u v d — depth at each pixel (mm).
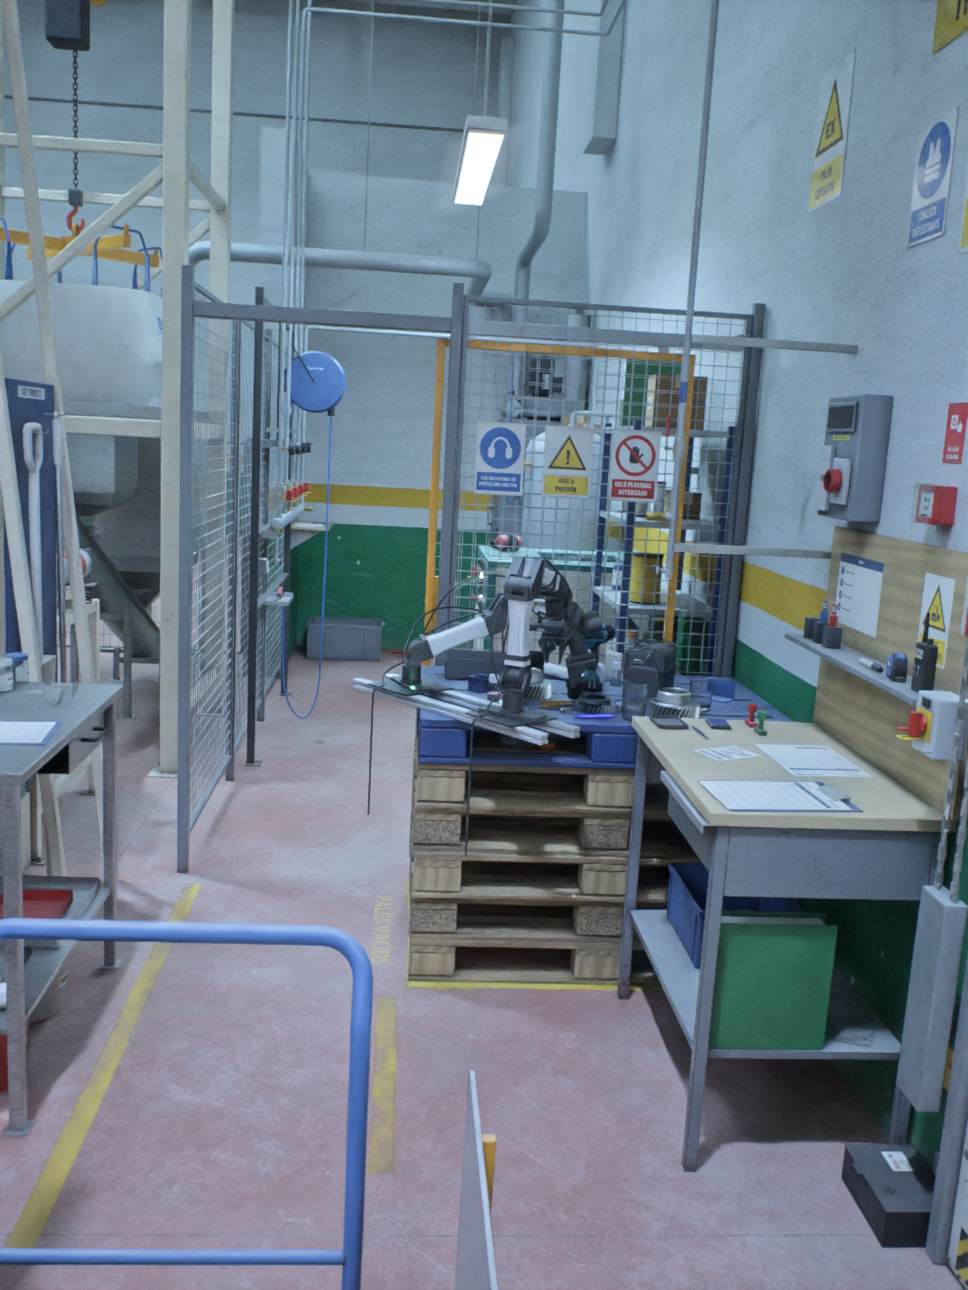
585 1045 3243
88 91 16846
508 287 8661
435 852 3495
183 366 3998
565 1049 3216
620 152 7252
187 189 5118
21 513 3577
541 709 3581
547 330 4114
